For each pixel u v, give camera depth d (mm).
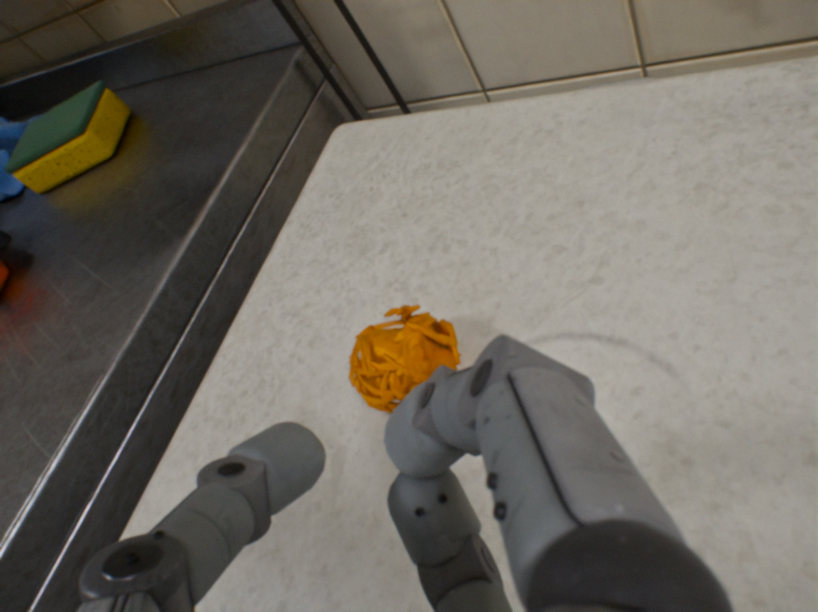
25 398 450
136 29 681
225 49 599
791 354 226
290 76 543
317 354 344
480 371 127
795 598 188
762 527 202
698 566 64
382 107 659
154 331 446
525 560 74
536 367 115
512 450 93
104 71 706
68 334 471
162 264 460
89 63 702
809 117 277
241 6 541
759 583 194
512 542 79
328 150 455
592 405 109
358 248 377
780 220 257
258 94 541
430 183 378
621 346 260
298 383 339
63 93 783
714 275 257
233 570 292
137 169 578
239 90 565
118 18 675
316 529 283
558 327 280
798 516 199
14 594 377
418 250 351
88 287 497
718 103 306
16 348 499
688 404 234
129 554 133
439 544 175
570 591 64
